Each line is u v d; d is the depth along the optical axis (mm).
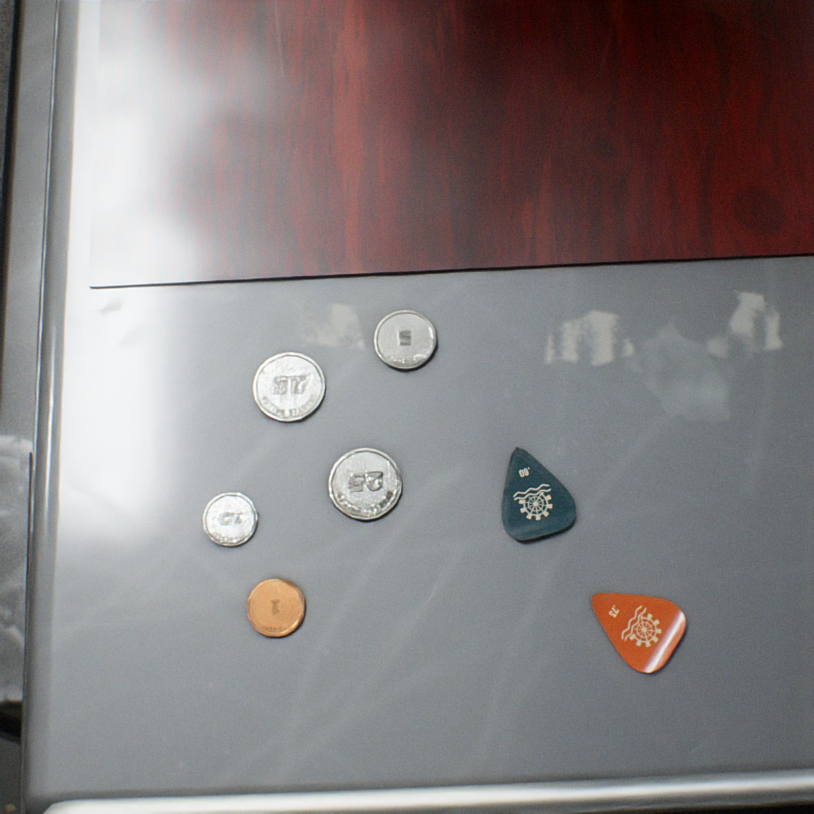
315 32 580
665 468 522
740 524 515
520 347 538
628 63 572
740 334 537
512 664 501
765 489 518
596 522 516
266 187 559
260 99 571
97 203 559
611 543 514
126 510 522
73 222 559
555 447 525
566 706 496
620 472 522
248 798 488
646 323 539
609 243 548
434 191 556
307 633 507
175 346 542
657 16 578
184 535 519
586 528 516
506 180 557
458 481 522
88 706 501
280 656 505
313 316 544
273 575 514
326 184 559
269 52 578
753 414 527
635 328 539
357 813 484
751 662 499
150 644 507
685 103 565
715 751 490
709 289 543
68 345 543
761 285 543
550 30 577
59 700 502
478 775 490
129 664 505
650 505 518
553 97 568
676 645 502
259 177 560
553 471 523
